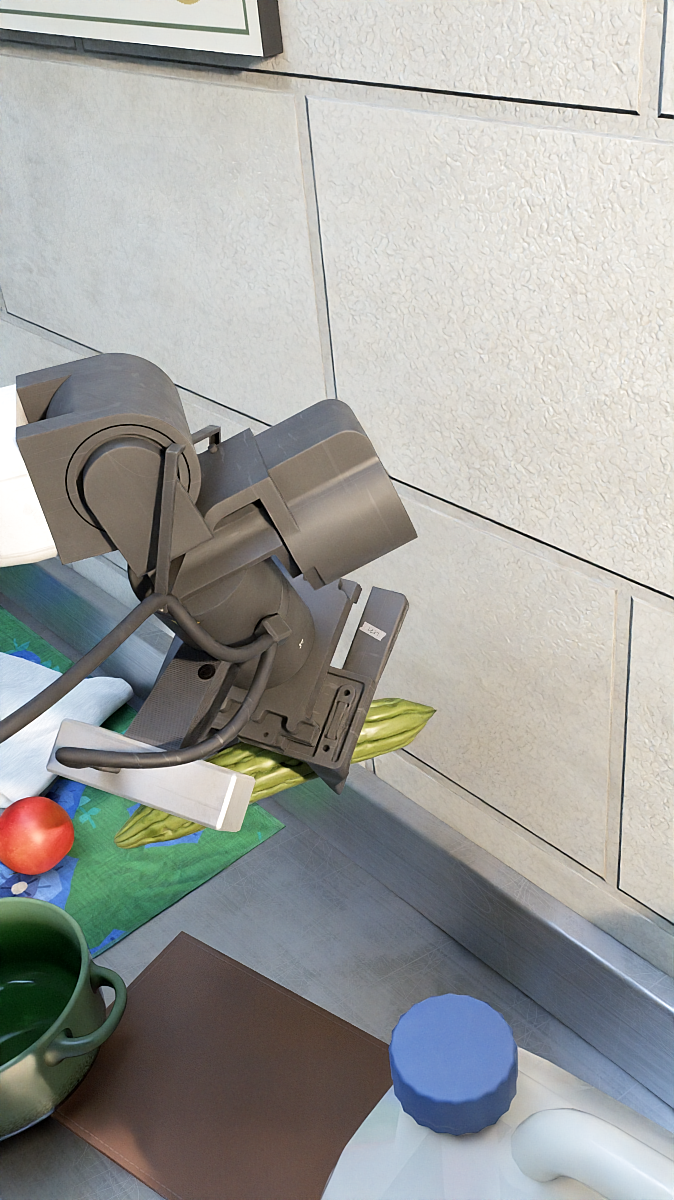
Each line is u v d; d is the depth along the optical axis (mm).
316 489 502
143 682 1016
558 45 456
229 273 689
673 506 509
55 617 1117
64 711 979
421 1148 417
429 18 498
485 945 757
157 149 691
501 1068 405
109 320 825
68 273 842
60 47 723
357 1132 456
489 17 475
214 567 503
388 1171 432
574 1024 716
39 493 459
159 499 464
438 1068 407
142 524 468
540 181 489
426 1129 415
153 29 625
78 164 766
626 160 454
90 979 704
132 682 1036
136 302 786
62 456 453
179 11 602
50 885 863
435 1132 407
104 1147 684
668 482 506
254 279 673
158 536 473
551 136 476
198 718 530
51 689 418
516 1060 415
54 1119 706
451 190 529
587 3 439
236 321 705
